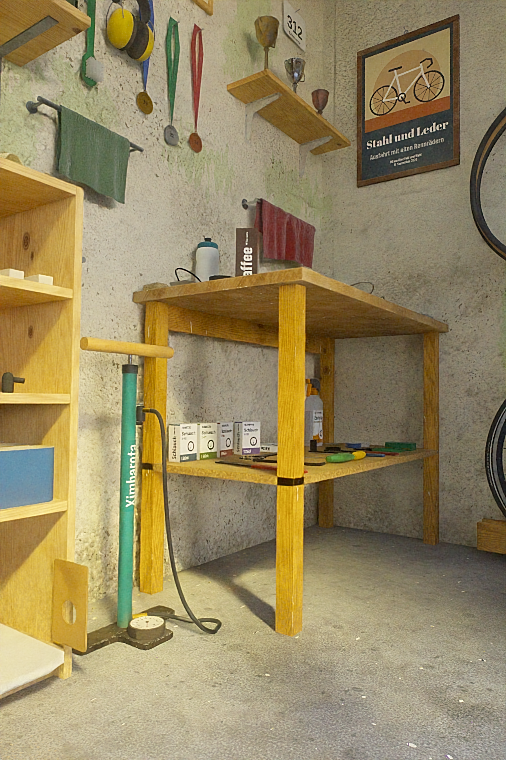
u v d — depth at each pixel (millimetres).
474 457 2068
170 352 1380
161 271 1665
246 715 935
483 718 936
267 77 1845
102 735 875
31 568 1116
